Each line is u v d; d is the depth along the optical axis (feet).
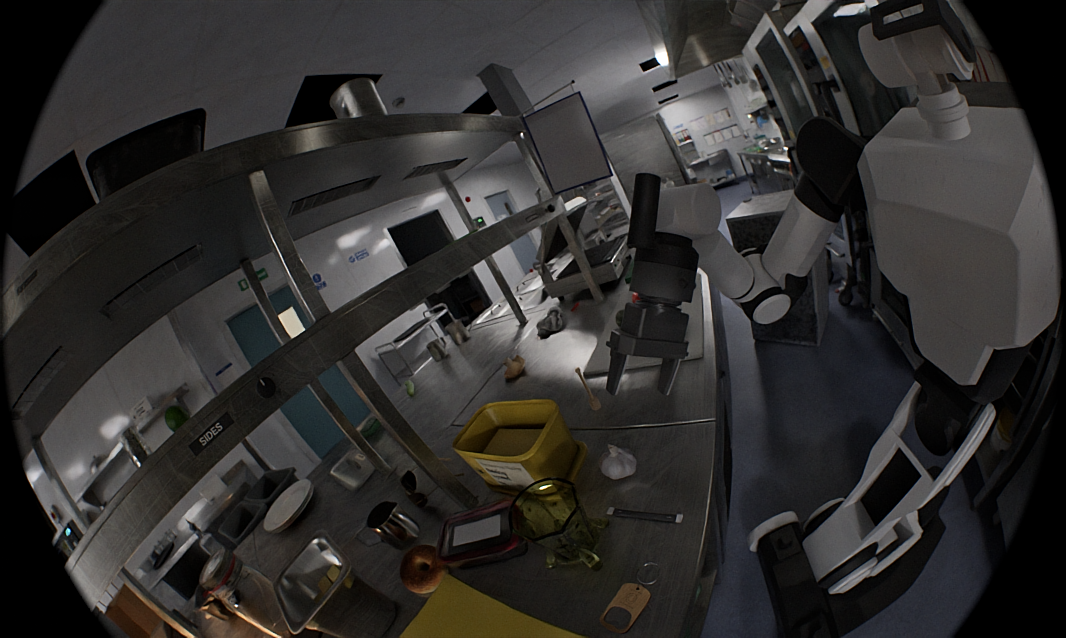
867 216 2.617
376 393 1.351
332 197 2.001
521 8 4.126
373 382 1.353
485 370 3.563
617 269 3.975
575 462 1.638
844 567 0.634
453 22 3.844
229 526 2.637
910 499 0.430
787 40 2.441
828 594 0.963
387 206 11.830
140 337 3.133
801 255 1.141
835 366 3.554
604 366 2.359
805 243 1.090
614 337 1.263
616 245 4.537
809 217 1.007
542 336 3.671
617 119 20.349
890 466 0.699
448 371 4.156
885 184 0.439
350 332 1.287
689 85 15.644
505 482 1.581
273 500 2.966
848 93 1.756
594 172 3.121
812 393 3.531
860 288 3.466
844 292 4.240
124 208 0.379
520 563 1.142
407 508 1.832
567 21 5.139
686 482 1.156
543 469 1.402
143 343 3.197
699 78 14.264
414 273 1.657
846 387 3.093
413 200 13.030
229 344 6.065
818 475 2.438
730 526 2.723
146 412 2.685
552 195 3.309
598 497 1.338
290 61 2.535
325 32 2.461
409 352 11.416
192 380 4.326
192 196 0.717
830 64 1.737
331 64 3.243
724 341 4.570
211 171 0.757
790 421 3.446
